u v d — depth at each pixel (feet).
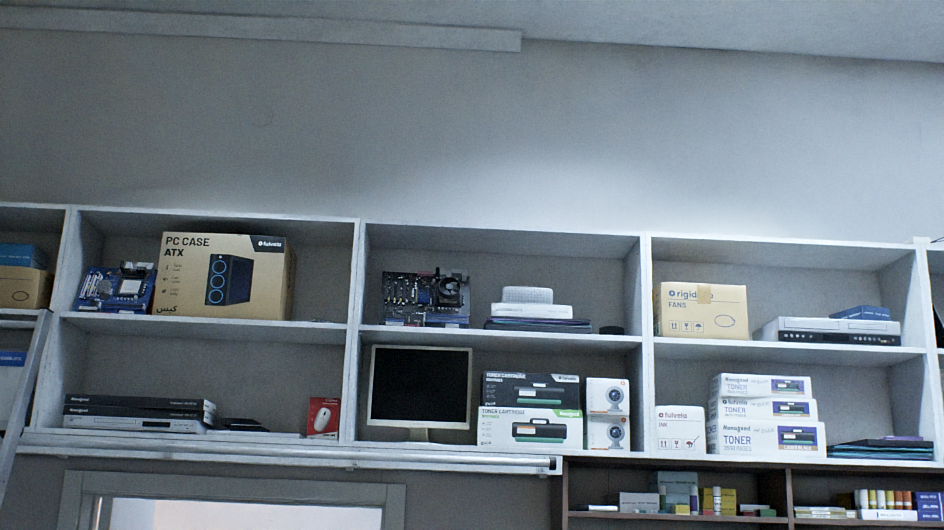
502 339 9.898
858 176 11.489
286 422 10.243
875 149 11.610
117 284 9.943
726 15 11.133
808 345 9.837
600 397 9.688
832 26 11.272
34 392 9.645
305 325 9.649
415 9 11.260
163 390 10.281
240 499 10.201
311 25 11.582
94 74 11.413
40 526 9.830
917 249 10.206
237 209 10.986
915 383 10.080
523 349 10.406
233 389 10.321
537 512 10.118
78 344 10.107
